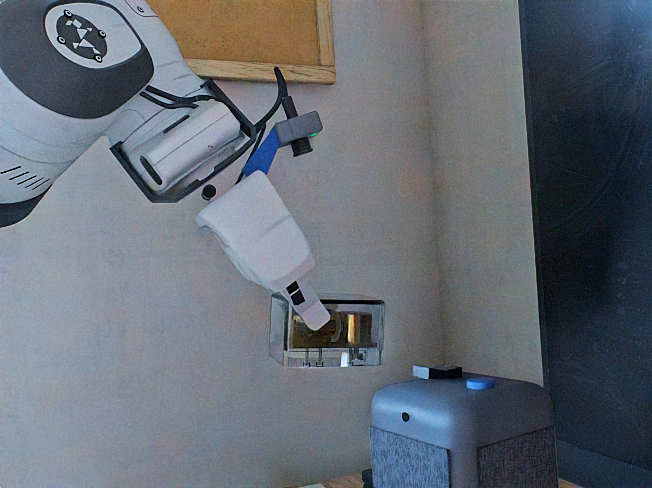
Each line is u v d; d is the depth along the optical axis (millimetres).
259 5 847
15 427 738
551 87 448
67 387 760
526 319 768
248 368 838
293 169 872
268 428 845
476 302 862
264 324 849
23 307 746
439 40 914
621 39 390
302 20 868
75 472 759
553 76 446
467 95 858
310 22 872
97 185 781
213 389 821
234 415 829
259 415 841
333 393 879
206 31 820
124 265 788
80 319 768
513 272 786
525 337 771
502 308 810
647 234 380
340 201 894
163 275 805
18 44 367
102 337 776
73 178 771
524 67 474
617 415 407
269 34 850
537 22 458
